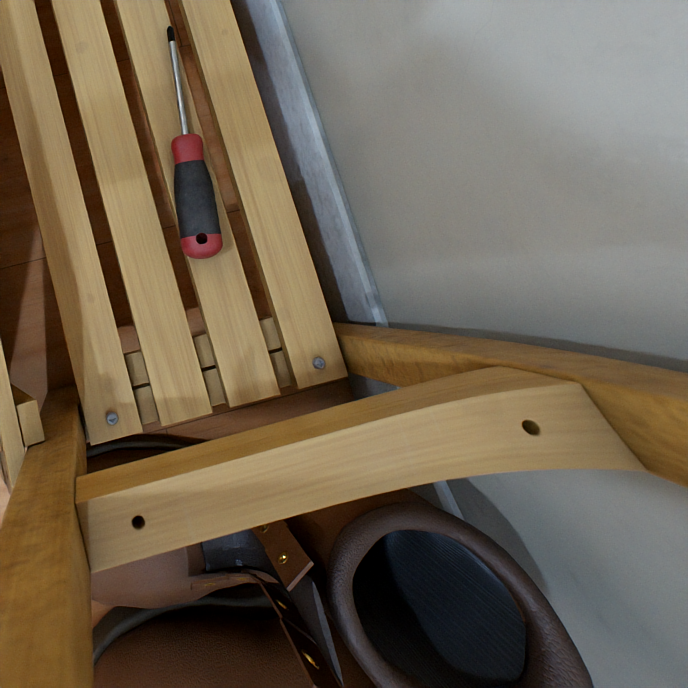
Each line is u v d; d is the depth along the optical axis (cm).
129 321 54.4
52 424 37.7
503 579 34.0
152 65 47.1
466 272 35.7
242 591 48.8
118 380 42.6
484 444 23.4
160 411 42.3
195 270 44.2
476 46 30.7
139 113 58.1
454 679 34.5
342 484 23.0
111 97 46.6
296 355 43.2
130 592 42.3
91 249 44.3
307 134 50.2
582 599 37.6
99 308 43.5
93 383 42.6
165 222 56.1
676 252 25.6
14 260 55.2
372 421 23.5
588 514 34.1
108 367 42.8
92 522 22.6
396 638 36.2
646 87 24.8
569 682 33.2
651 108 24.8
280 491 22.9
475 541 33.9
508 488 38.4
